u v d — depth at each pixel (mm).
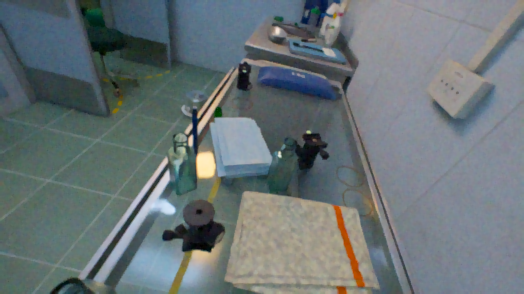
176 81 2507
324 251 363
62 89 1707
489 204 339
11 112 1650
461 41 469
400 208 533
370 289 343
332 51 1221
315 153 502
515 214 304
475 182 369
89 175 1378
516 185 311
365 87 909
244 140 514
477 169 371
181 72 2702
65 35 1429
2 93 1553
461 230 373
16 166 1328
